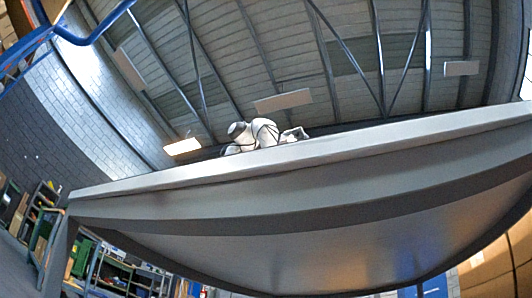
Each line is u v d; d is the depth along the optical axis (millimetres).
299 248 397
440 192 140
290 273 624
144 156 6048
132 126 5804
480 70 3237
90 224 347
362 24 3618
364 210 165
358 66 4121
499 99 2999
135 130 5914
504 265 337
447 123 152
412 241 377
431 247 439
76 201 375
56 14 190
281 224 193
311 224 189
